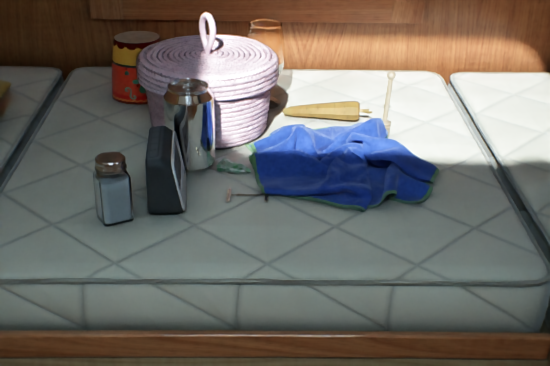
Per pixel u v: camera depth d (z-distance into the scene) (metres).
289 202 1.076
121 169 0.985
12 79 1.469
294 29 1.534
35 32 1.530
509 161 1.210
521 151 1.238
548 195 1.115
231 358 0.954
